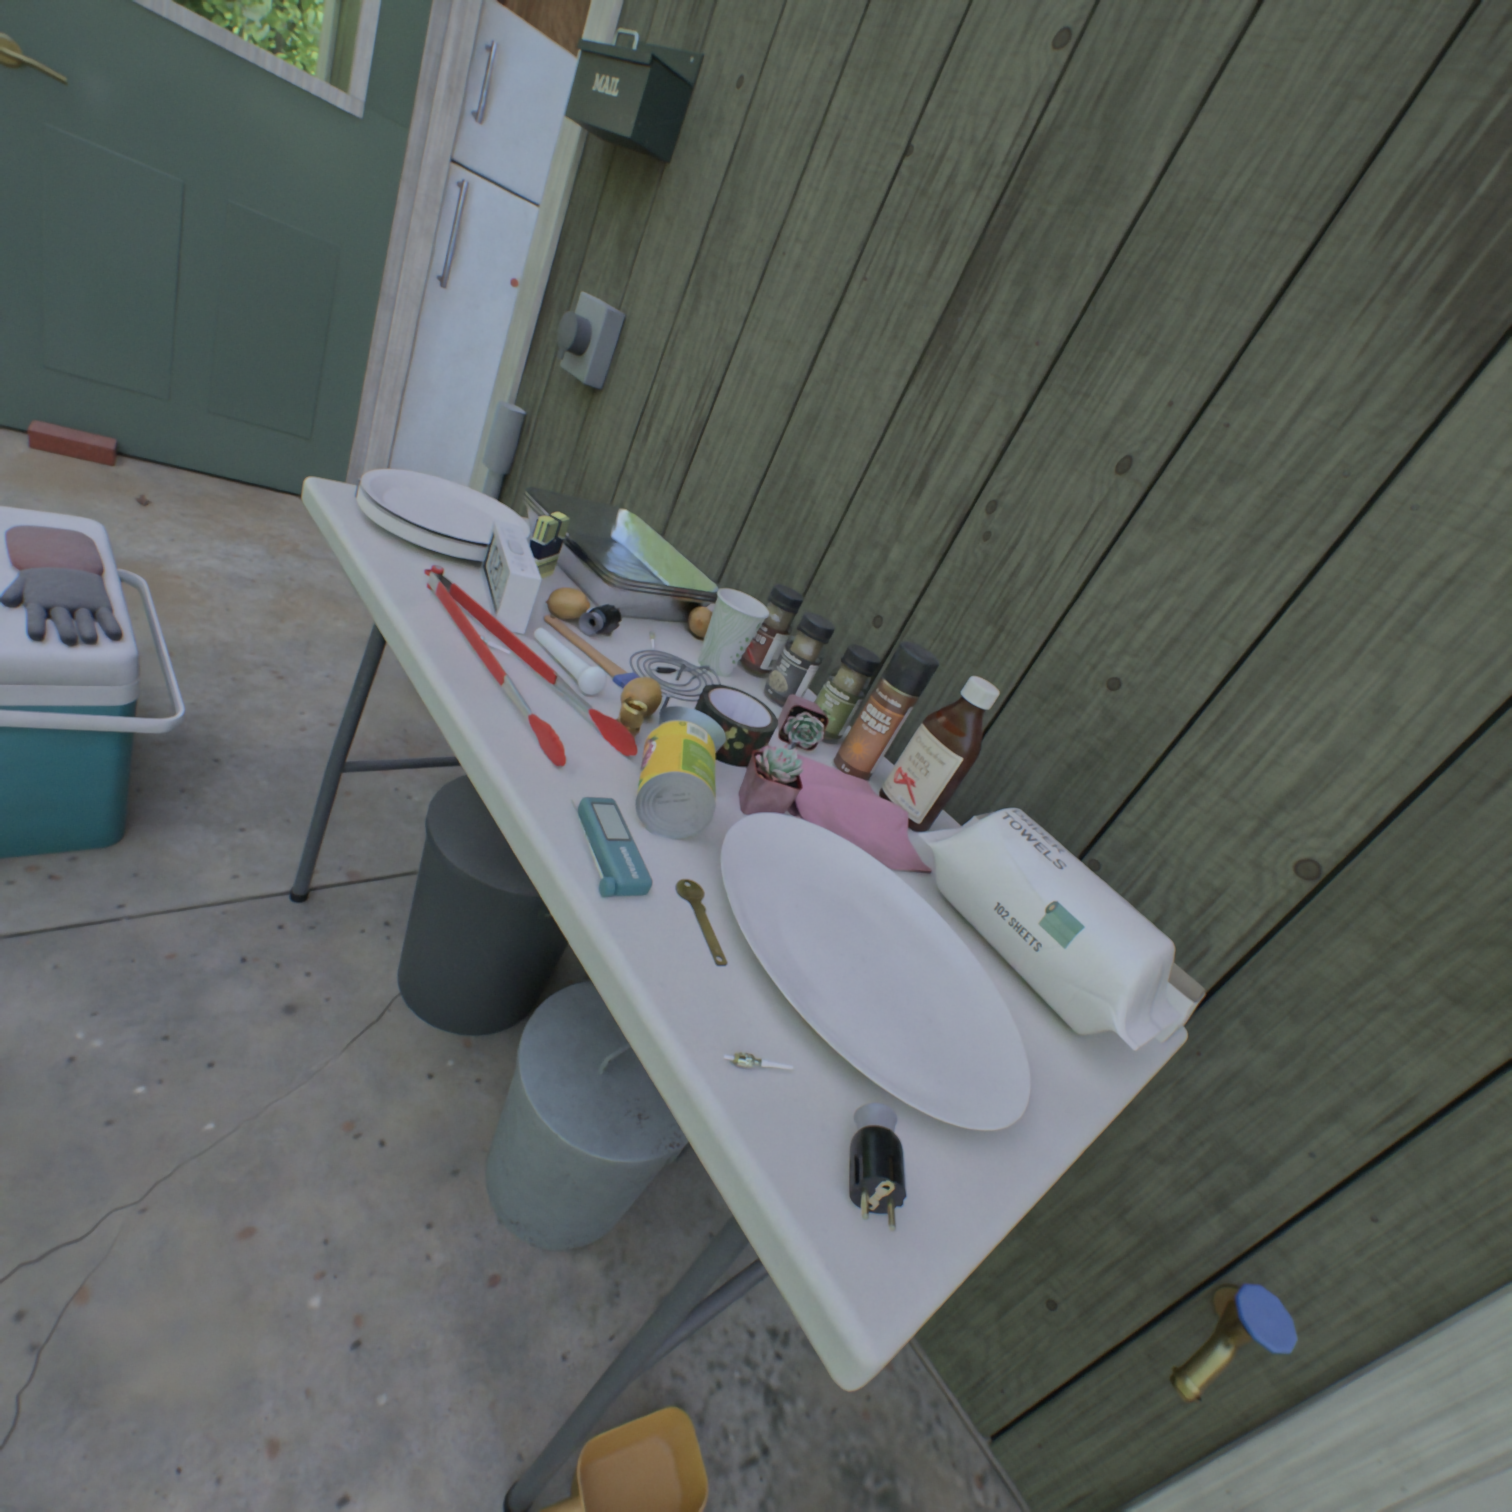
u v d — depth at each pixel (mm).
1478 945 718
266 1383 848
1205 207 855
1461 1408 722
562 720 828
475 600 978
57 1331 813
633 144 1483
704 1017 569
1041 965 734
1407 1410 750
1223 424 850
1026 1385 1054
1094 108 935
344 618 2205
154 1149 980
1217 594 859
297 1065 1138
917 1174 534
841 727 1060
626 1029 570
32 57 1886
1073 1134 633
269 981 1226
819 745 1057
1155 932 715
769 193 1314
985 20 1030
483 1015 1271
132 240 2152
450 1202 1074
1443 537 726
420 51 2192
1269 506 822
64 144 1990
